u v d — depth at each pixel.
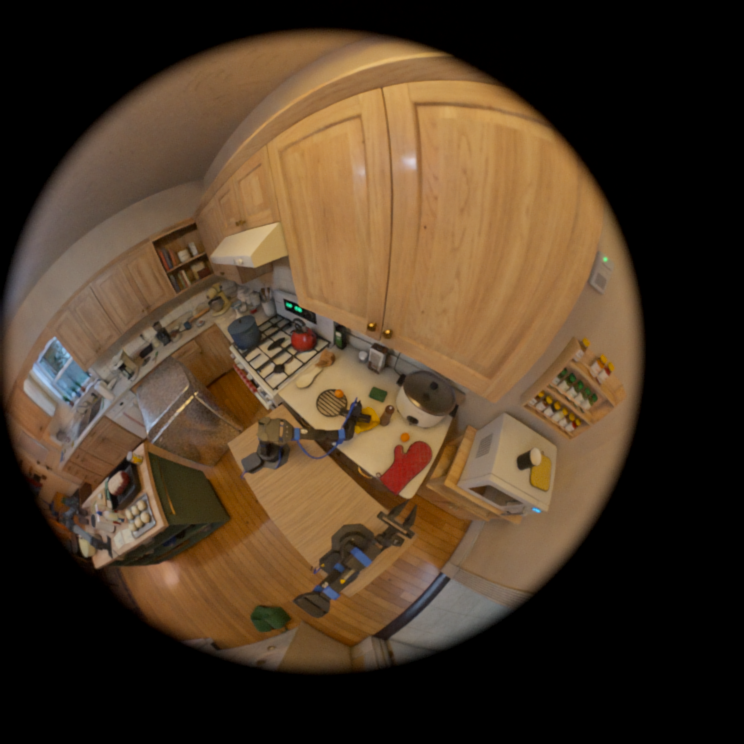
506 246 0.165
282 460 0.810
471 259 0.237
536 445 0.338
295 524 0.563
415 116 0.093
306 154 0.290
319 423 0.856
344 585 0.201
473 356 0.347
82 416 0.818
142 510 0.385
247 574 0.602
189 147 0.473
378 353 0.922
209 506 0.913
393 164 0.207
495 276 0.215
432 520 0.852
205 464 1.291
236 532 0.925
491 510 0.376
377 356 0.942
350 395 0.956
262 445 0.669
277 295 1.477
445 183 0.174
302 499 0.658
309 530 0.538
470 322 0.313
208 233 1.185
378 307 0.505
